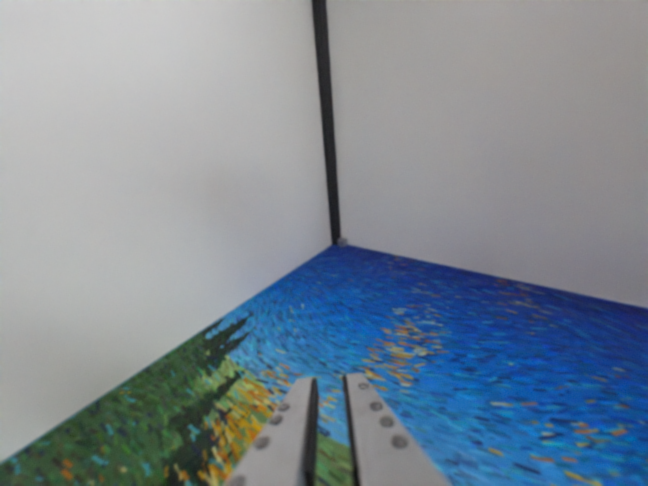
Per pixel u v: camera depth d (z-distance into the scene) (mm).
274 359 416
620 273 446
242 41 452
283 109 568
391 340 431
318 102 664
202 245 470
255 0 456
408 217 674
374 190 706
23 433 312
